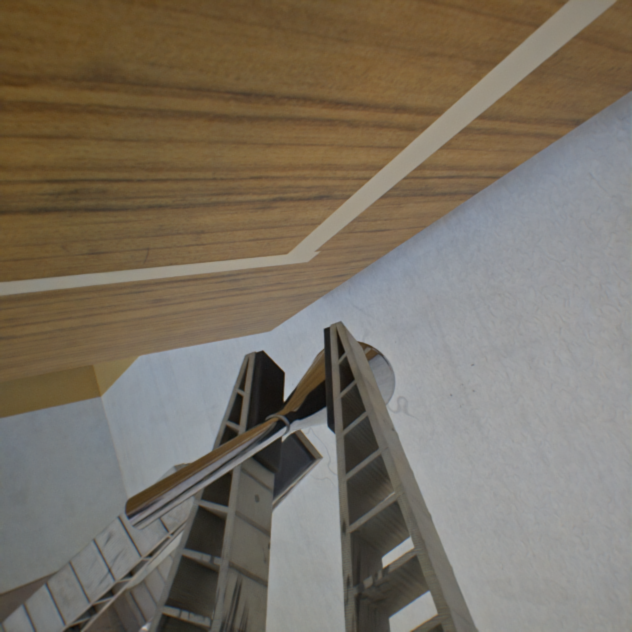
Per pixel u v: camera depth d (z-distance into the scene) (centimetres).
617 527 62.7
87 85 23.5
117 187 32.7
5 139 25.4
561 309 63.8
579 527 66.8
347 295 98.2
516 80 34.0
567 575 69.5
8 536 264.2
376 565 8.6
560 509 68.6
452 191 51.6
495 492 77.1
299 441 15.2
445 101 34.1
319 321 107.4
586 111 42.1
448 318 78.8
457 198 54.1
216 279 57.4
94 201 33.6
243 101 27.9
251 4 21.7
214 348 155.4
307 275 67.0
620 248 57.0
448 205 55.5
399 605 8.1
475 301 74.2
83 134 26.8
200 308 67.6
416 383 86.9
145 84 24.5
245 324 86.1
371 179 42.9
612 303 58.7
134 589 19.0
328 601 124.5
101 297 52.2
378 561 8.8
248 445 8.9
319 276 69.2
